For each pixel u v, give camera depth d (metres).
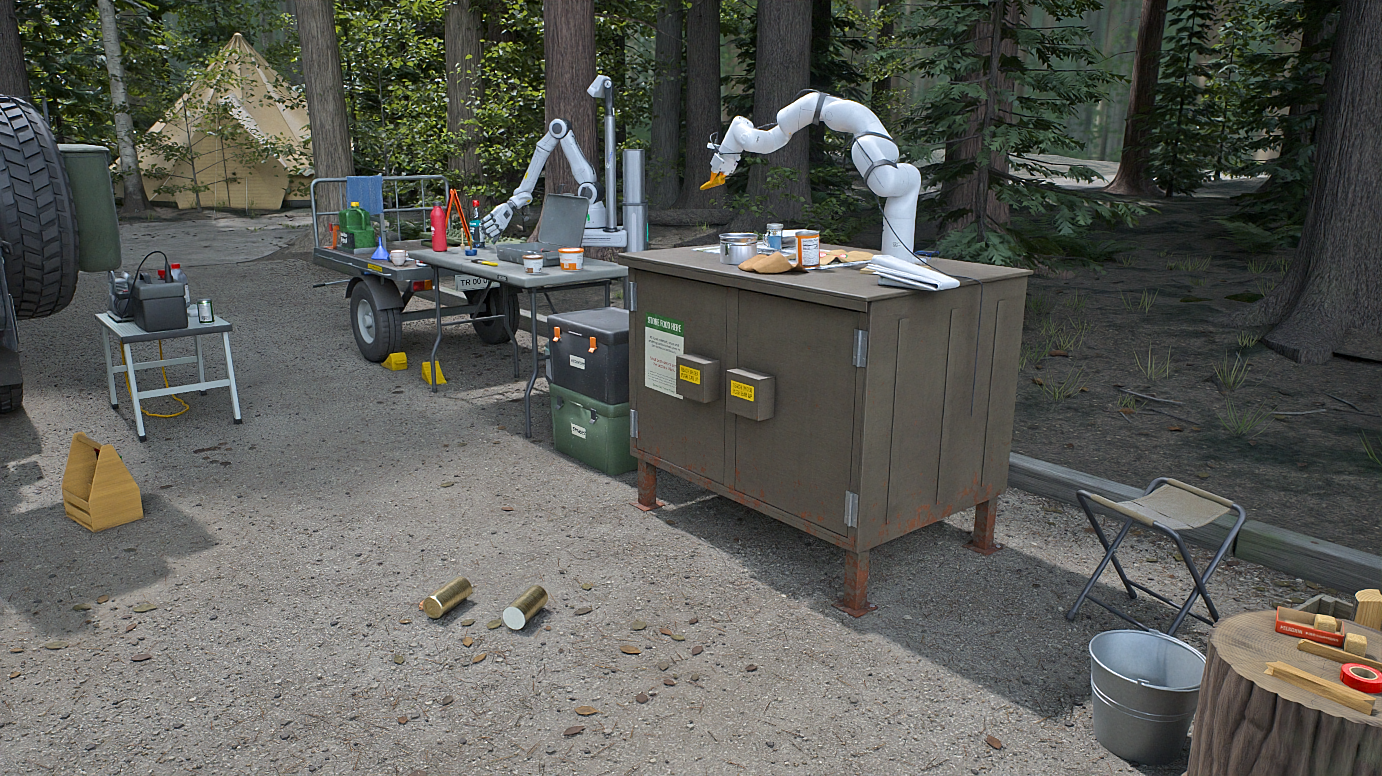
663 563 3.101
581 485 3.772
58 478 3.804
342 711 2.304
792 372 2.800
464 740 2.192
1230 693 1.665
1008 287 2.939
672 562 3.108
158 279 4.345
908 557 3.155
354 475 3.862
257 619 2.731
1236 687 1.652
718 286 2.993
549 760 2.131
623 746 2.182
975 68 5.719
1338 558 2.938
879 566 3.091
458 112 11.428
